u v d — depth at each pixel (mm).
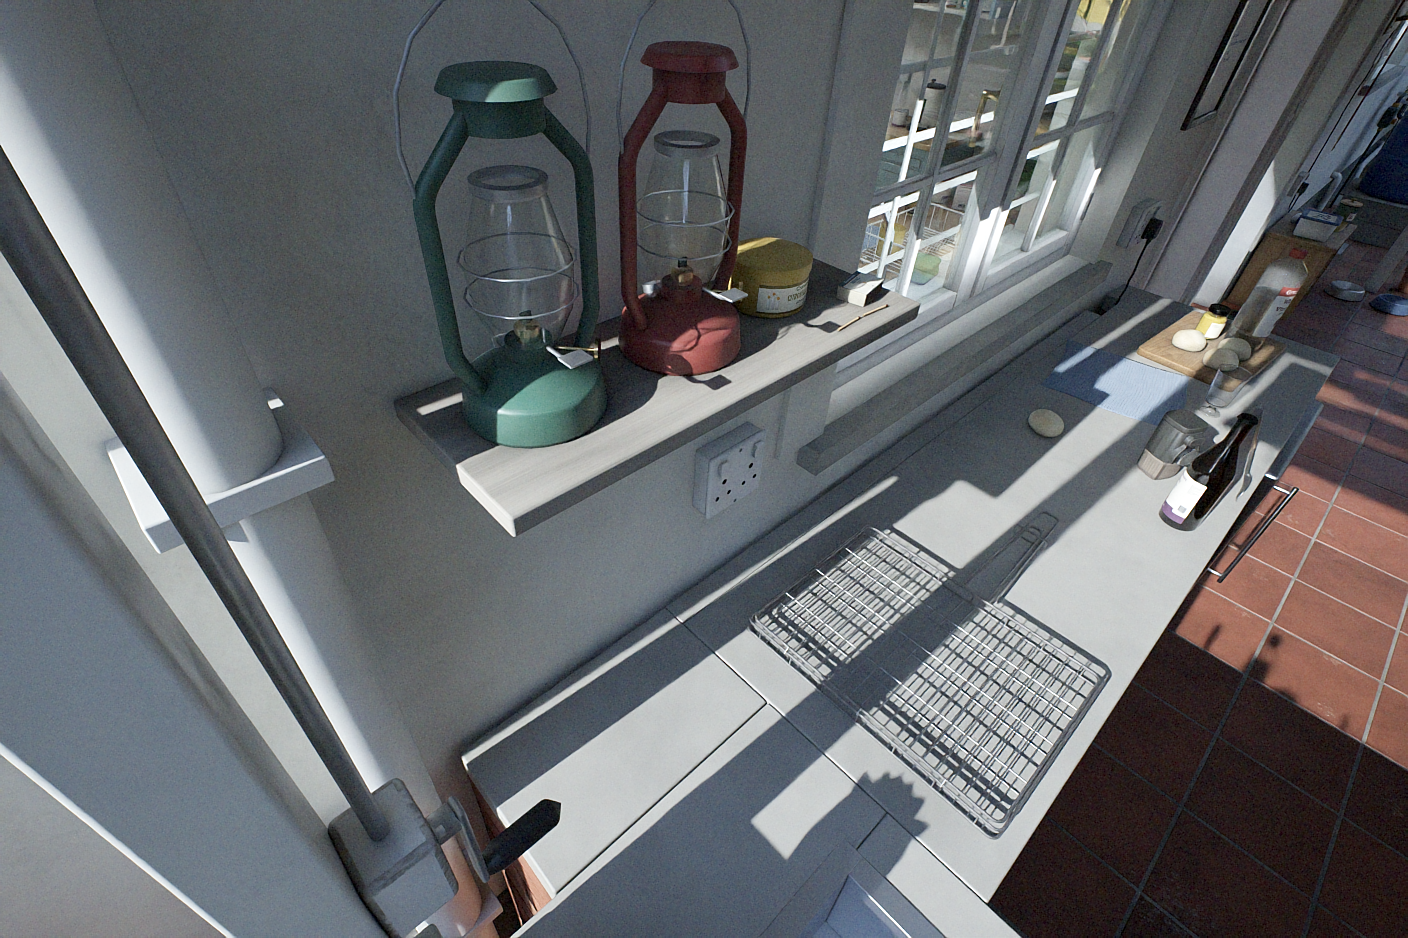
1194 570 1256
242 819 299
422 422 591
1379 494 2858
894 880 837
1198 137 2022
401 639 774
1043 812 908
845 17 765
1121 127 1712
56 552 198
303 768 769
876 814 897
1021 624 1103
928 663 1078
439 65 504
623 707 999
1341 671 2172
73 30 302
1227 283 4045
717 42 665
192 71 412
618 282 731
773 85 744
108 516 502
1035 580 1221
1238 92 2033
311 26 441
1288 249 3922
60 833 603
